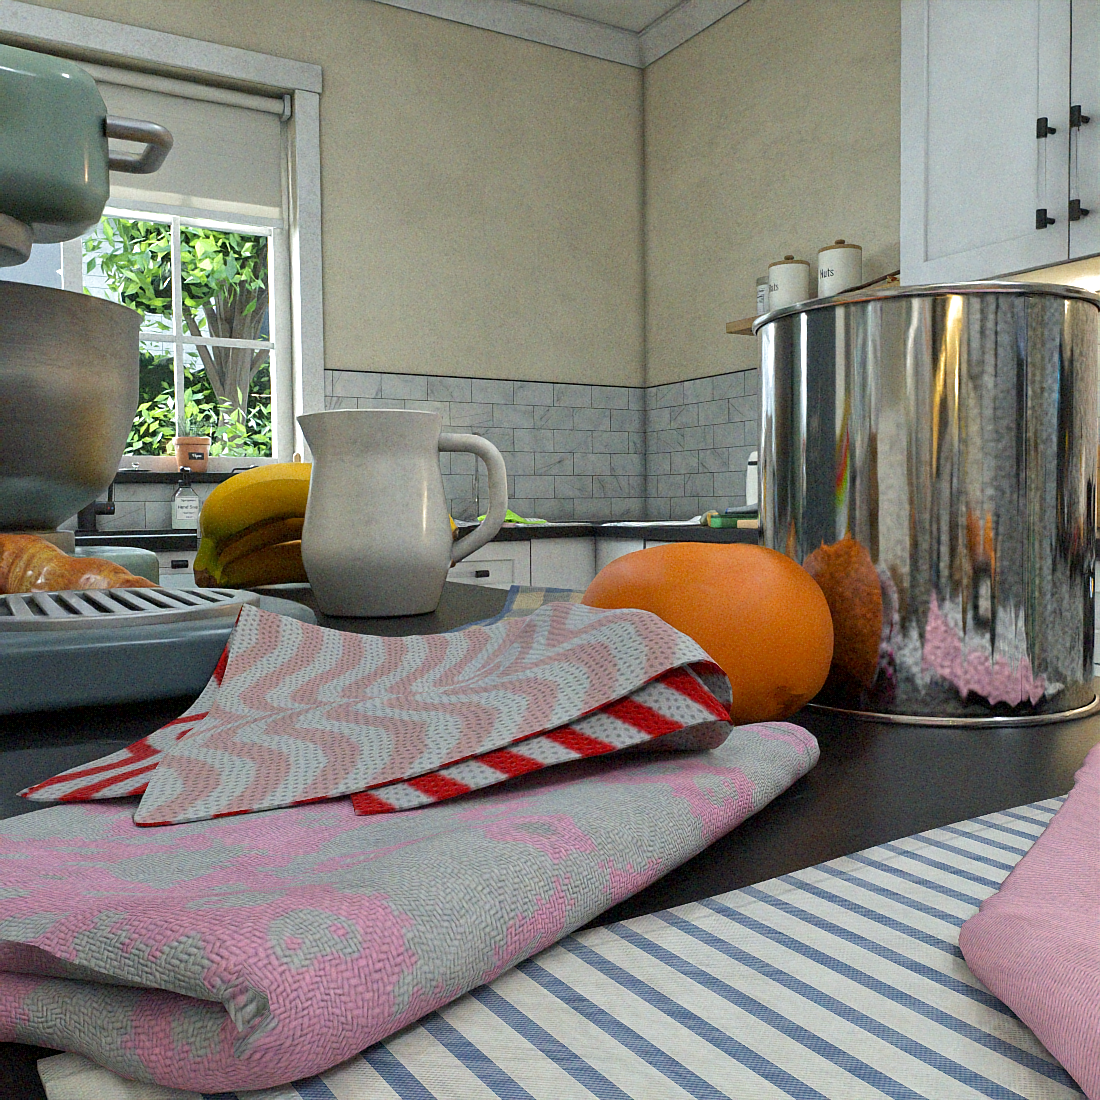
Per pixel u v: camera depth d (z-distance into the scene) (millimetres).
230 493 665
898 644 277
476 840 134
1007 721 272
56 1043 109
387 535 539
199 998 98
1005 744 253
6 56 600
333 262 3044
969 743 255
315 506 552
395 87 3126
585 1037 114
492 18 3263
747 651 244
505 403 3341
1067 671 280
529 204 3373
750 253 3132
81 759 248
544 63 3386
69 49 2688
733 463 3218
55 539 632
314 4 2992
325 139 3021
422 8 3152
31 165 605
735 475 3211
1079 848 167
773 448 308
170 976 99
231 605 333
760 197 3086
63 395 588
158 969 100
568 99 3437
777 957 133
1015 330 269
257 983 95
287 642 310
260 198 3000
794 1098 103
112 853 154
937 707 274
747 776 188
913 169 2168
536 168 3383
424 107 3176
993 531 271
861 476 280
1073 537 280
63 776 204
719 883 163
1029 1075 106
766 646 245
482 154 3281
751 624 244
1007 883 154
